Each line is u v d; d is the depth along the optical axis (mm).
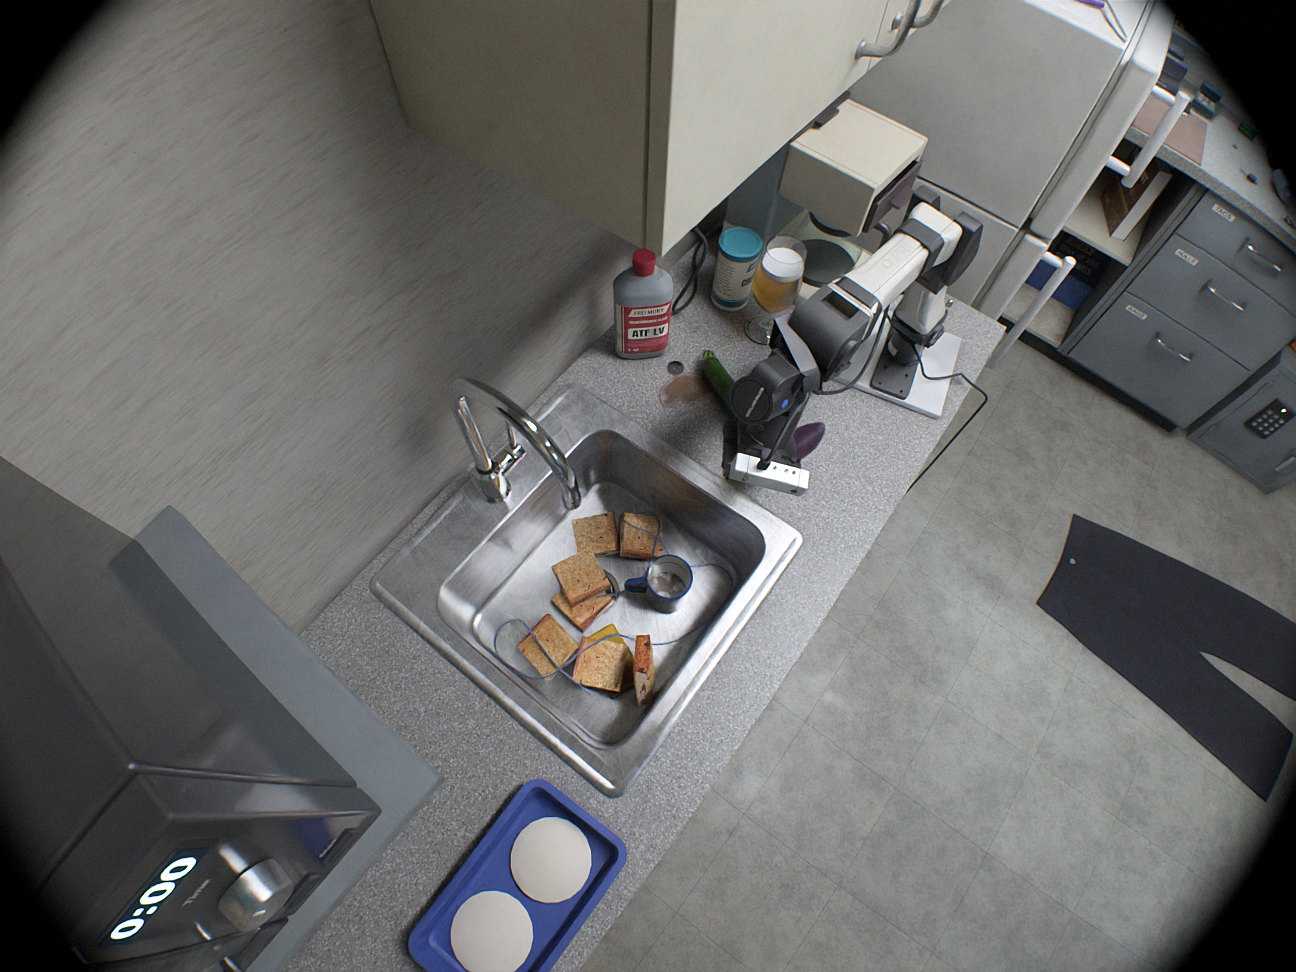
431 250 743
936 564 1956
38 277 407
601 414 1116
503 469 999
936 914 1525
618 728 1047
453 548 1003
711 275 1266
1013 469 2107
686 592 1052
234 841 308
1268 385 1792
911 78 1026
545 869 790
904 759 1703
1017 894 1539
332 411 764
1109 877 1543
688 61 386
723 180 531
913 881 1564
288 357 660
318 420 752
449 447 1028
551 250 942
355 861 490
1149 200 1718
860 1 533
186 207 477
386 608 962
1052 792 1652
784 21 449
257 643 569
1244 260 1538
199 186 476
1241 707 1728
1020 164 1016
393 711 895
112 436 535
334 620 953
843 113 1014
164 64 395
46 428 475
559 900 781
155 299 500
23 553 335
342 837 447
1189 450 2150
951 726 1740
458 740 879
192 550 609
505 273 885
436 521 1023
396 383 832
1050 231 1067
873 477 1065
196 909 312
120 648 350
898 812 1642
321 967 745
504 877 798
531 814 834
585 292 1096
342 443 812
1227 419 2000
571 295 1064
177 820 253
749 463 737
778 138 572
